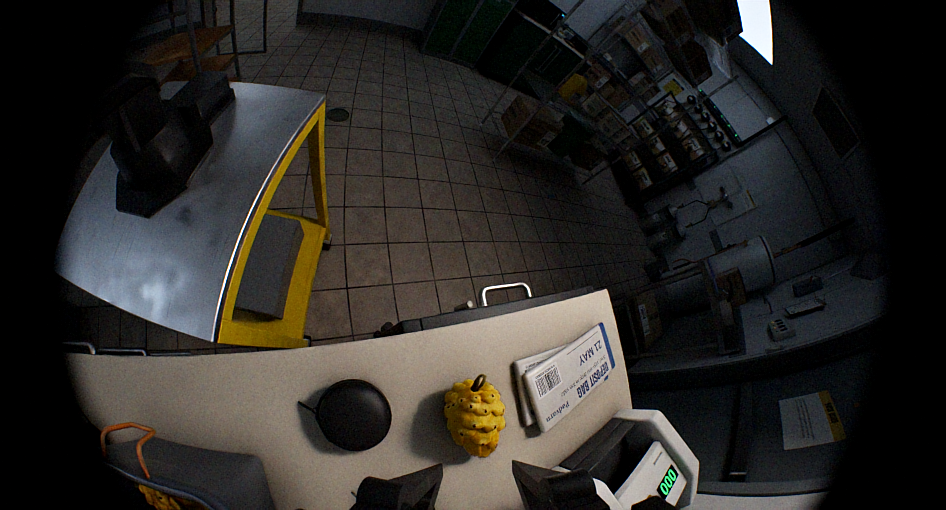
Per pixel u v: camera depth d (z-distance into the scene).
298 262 0.659
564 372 0.336
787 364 0.454
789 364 0.443
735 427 0.448
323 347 0.218
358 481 0.178
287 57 1.052
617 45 2.087
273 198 0.839
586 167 2.043
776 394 0.406
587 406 0.369
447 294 1.136
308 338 0.726
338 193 1.016
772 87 0.767
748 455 0.266
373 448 0.203
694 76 0.895
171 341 0.430
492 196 1.517
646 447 0.307
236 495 0.066
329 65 1.226
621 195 2.912
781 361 0.488
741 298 1.078
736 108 1.414
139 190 0.109
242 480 0.086
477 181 1.499
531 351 0.348
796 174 0.956
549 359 0.333
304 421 0.179
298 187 0.917
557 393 0.317
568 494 0.064
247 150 0.231
